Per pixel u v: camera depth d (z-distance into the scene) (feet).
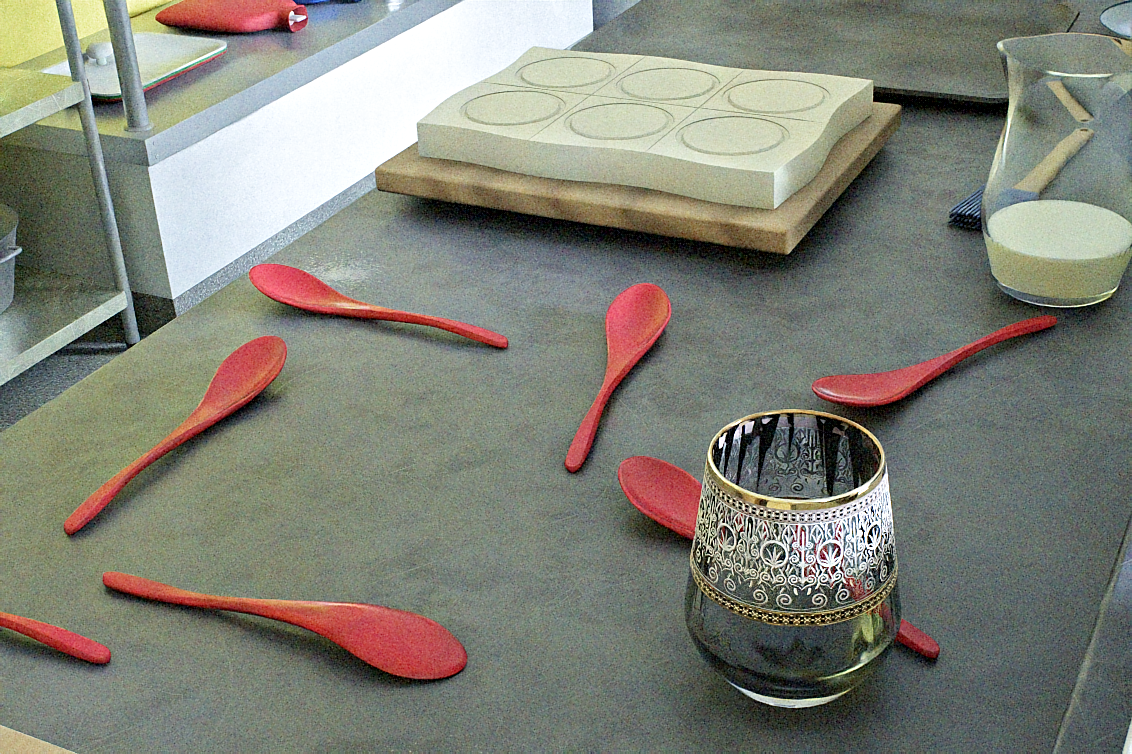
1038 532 2.325
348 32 10.541
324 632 2.138
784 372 2.788
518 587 2.268
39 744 1.877
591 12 13.695
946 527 2.347
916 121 3.868
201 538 2.418
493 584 2.277
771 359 2.833
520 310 3.057
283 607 2.188
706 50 4.421
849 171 3.397
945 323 2.922
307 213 10.443
